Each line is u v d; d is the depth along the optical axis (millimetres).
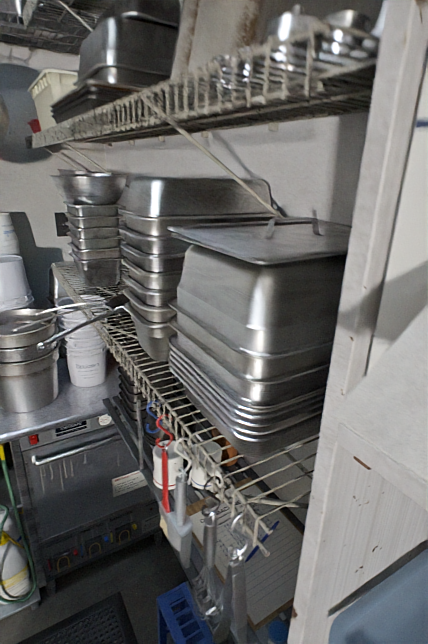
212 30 777
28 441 1417
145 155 1462
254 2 791
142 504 1825
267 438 503
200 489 1046
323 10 641
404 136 250
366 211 267
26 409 1455
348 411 184
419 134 238
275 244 516
